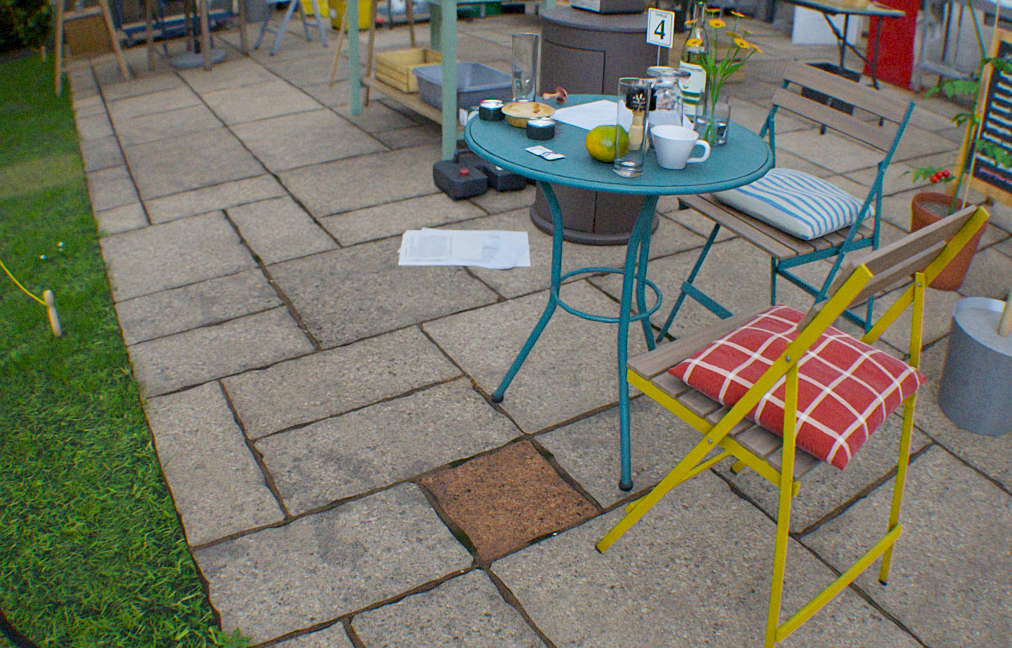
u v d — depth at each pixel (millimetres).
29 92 5237
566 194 2800
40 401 1951
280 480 1746
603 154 1409
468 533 1623
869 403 1151
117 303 2438
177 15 7040
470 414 1980
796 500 1693
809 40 6949
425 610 1438
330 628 1389
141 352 2187
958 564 1474
